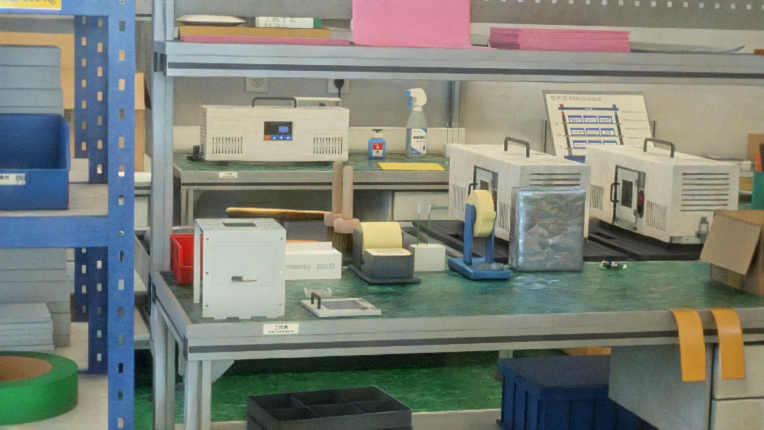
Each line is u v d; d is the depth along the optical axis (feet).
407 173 16.442
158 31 9.345
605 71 9.491
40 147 9.382
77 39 11.320
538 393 11.210
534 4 10.000
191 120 18.052
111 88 8.187
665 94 19.701
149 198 15.480
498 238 11.334
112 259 8.320
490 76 9.289
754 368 8.935
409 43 9.723
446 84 18.862
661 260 10.972
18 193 8.361
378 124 18.695
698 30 19.700
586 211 10.684
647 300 9.001
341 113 16.702
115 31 8.149
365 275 9.442
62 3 8.060
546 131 18.686
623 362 10.078
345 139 16.756
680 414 9.254
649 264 10.350
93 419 8.858
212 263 8.040
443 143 18.326
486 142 19.117
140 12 16.702
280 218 11.363
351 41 17.402
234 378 16.770
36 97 10.451
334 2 9.630
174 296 8.708
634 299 9.021
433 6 9.797
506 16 9.959
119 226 8.312
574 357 12.193
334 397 11.525
